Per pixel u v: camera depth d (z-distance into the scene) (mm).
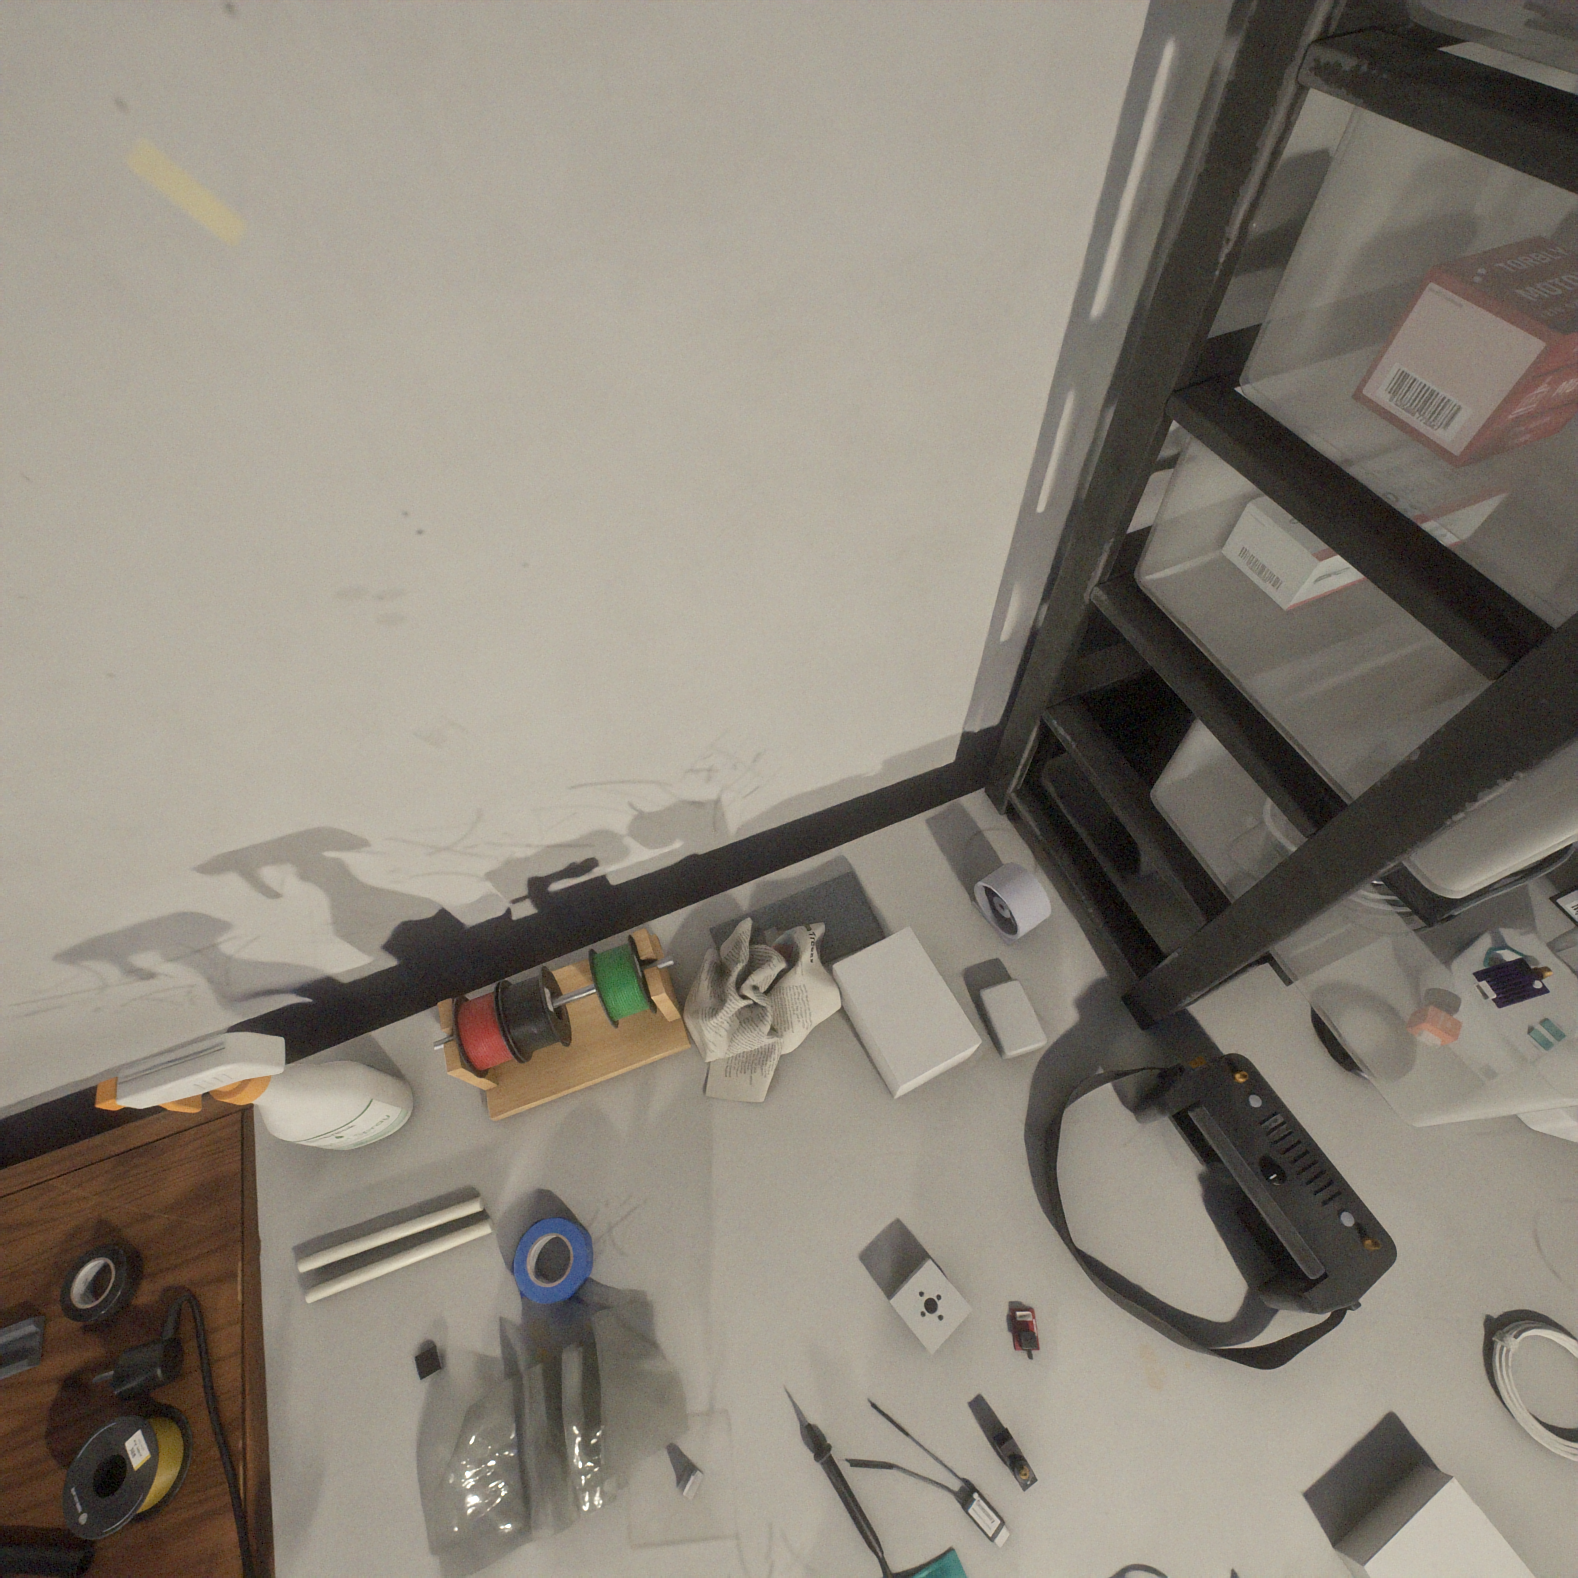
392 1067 665
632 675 543
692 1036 658
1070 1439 503
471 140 275
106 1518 505
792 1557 481
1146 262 415
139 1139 674
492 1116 627
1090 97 336
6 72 222
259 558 375
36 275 261
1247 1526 474
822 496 472
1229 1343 524
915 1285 535
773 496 459
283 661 429
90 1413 567
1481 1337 515
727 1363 538
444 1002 602
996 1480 494
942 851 742
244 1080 487
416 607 433
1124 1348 527
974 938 694
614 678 539
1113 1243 561
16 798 437
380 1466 518
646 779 655
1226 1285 542
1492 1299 526
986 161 343
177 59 232
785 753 699
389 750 517
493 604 450
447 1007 600
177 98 239
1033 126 338
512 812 625
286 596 398
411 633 446
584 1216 594
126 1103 446
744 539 478
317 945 682
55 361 282
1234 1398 508
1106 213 384
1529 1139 577
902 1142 608
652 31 268
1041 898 649
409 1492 510
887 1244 571
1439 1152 577
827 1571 476
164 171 252
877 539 519
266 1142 638
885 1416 514
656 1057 647
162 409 308
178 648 399
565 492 408
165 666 404
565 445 386
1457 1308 525
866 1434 512
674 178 307
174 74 235
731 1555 483
